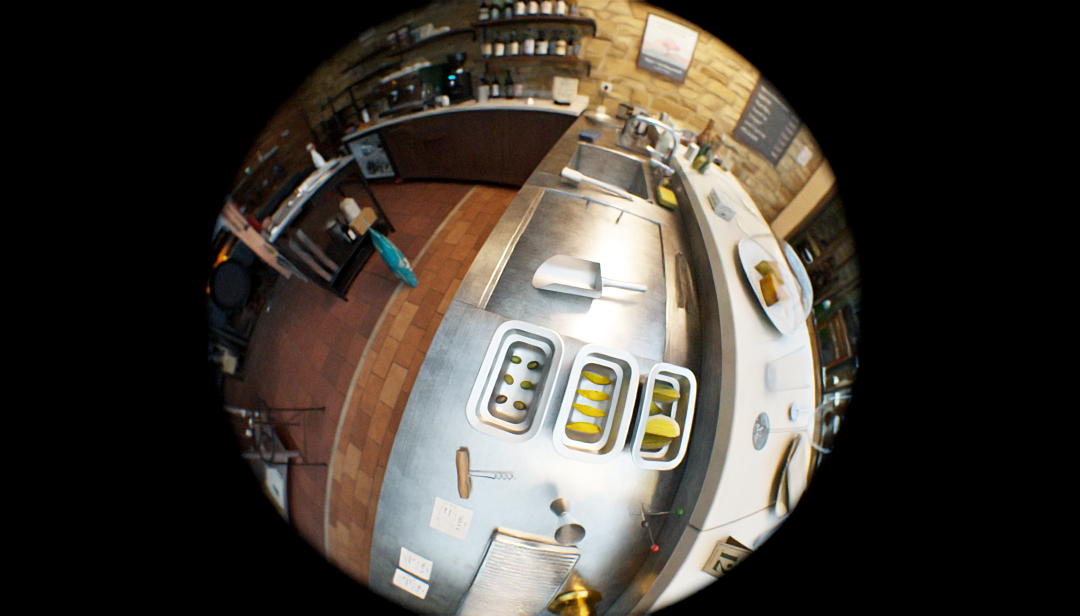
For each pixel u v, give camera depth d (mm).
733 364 226
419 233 1630
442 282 1409
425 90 1033
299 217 2006
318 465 699
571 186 573
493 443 285
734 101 547
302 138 1212
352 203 1242
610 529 209
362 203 1921
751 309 261
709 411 268
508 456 276
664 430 250
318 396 953
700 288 417
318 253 934
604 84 974
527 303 396
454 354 346
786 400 178
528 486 254
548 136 1258
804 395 172
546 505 238
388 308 1305
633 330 379
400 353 1173
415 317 1286
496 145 1423
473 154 1554
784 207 983
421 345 1206
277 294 1306
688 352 357
